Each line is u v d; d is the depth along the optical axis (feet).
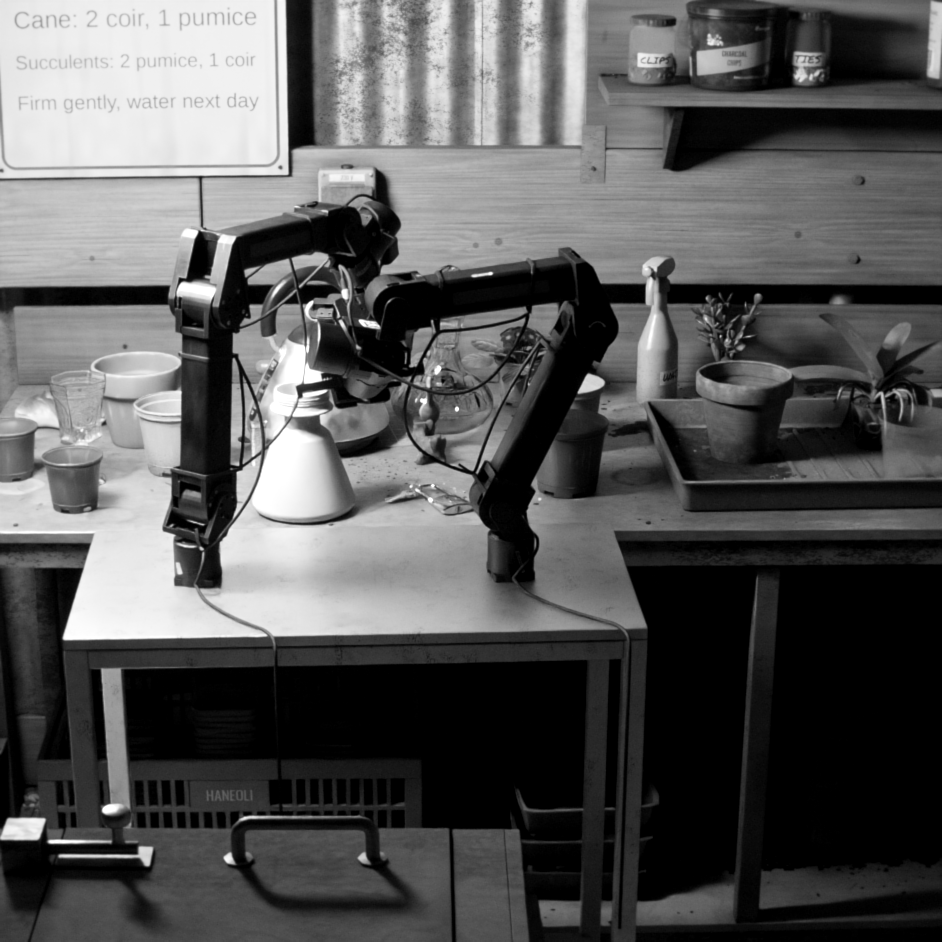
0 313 12.307
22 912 4.904
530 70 11.865
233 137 11.555
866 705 11.231
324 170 11.552
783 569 12.902
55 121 11.502
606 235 11.832
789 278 11.934
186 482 8.871
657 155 11.683
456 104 11.909
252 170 11.620
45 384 11.972
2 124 11.501
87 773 8.569
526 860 10.722
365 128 11.939
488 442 10.989
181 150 11.573
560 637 8.481
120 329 11.869
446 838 5.250
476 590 8.862
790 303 12.332
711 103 10.917
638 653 8.525
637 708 8.609
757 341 11.962
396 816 11.551
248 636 8.404
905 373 10.935
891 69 11.537
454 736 12.552
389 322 8.425
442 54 11.811
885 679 11.120
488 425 11.264
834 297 12.161
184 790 10.714
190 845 5.205
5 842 5.049
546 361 8.756
